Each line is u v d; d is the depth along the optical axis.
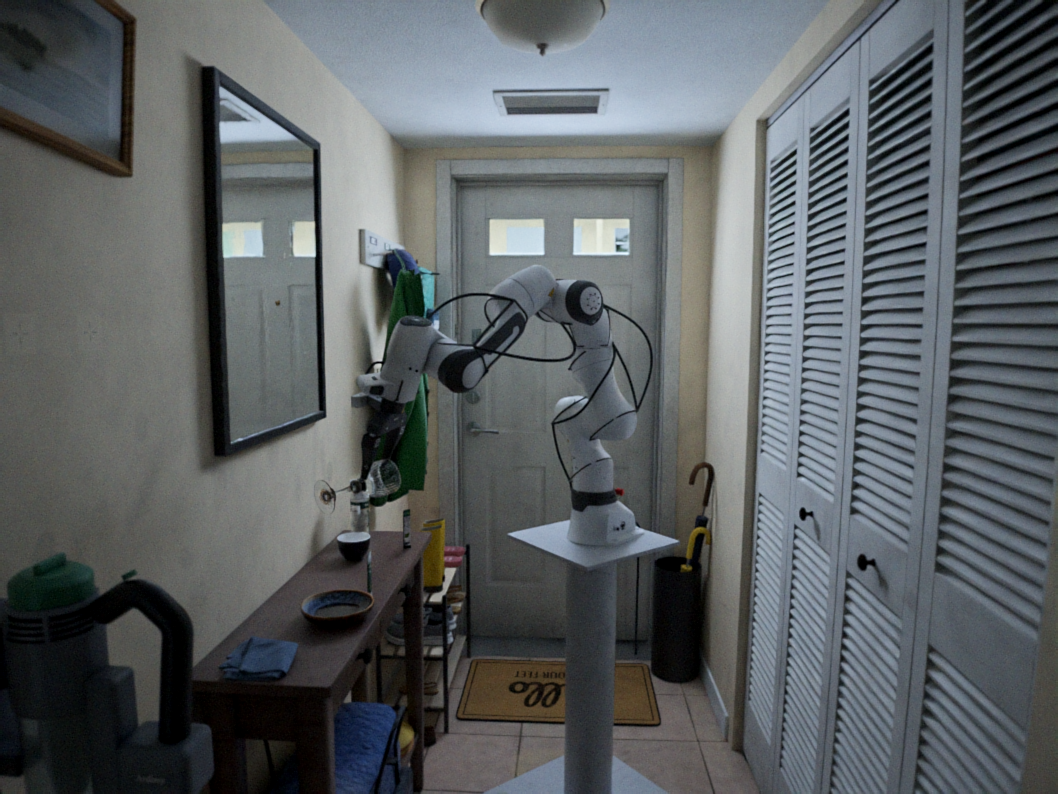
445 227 2.785
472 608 3.095
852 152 1.429
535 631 3.090
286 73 1.614
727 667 2.376
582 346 1.811
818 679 1.606
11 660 0.702
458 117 2.357
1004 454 0.925
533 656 2.959
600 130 2.511
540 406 2.989
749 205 2.151
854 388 1.420
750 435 2.174
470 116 2.345
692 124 2.422
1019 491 0.904
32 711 0.703
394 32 1.654
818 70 1.625
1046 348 0.858
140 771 0.724
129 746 0.727
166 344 1.146
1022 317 0.883
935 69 1.089
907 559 1.182
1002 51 2.050
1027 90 0.863
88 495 0.954
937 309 1.094
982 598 0.971
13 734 0.784
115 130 0.980
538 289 1.677
